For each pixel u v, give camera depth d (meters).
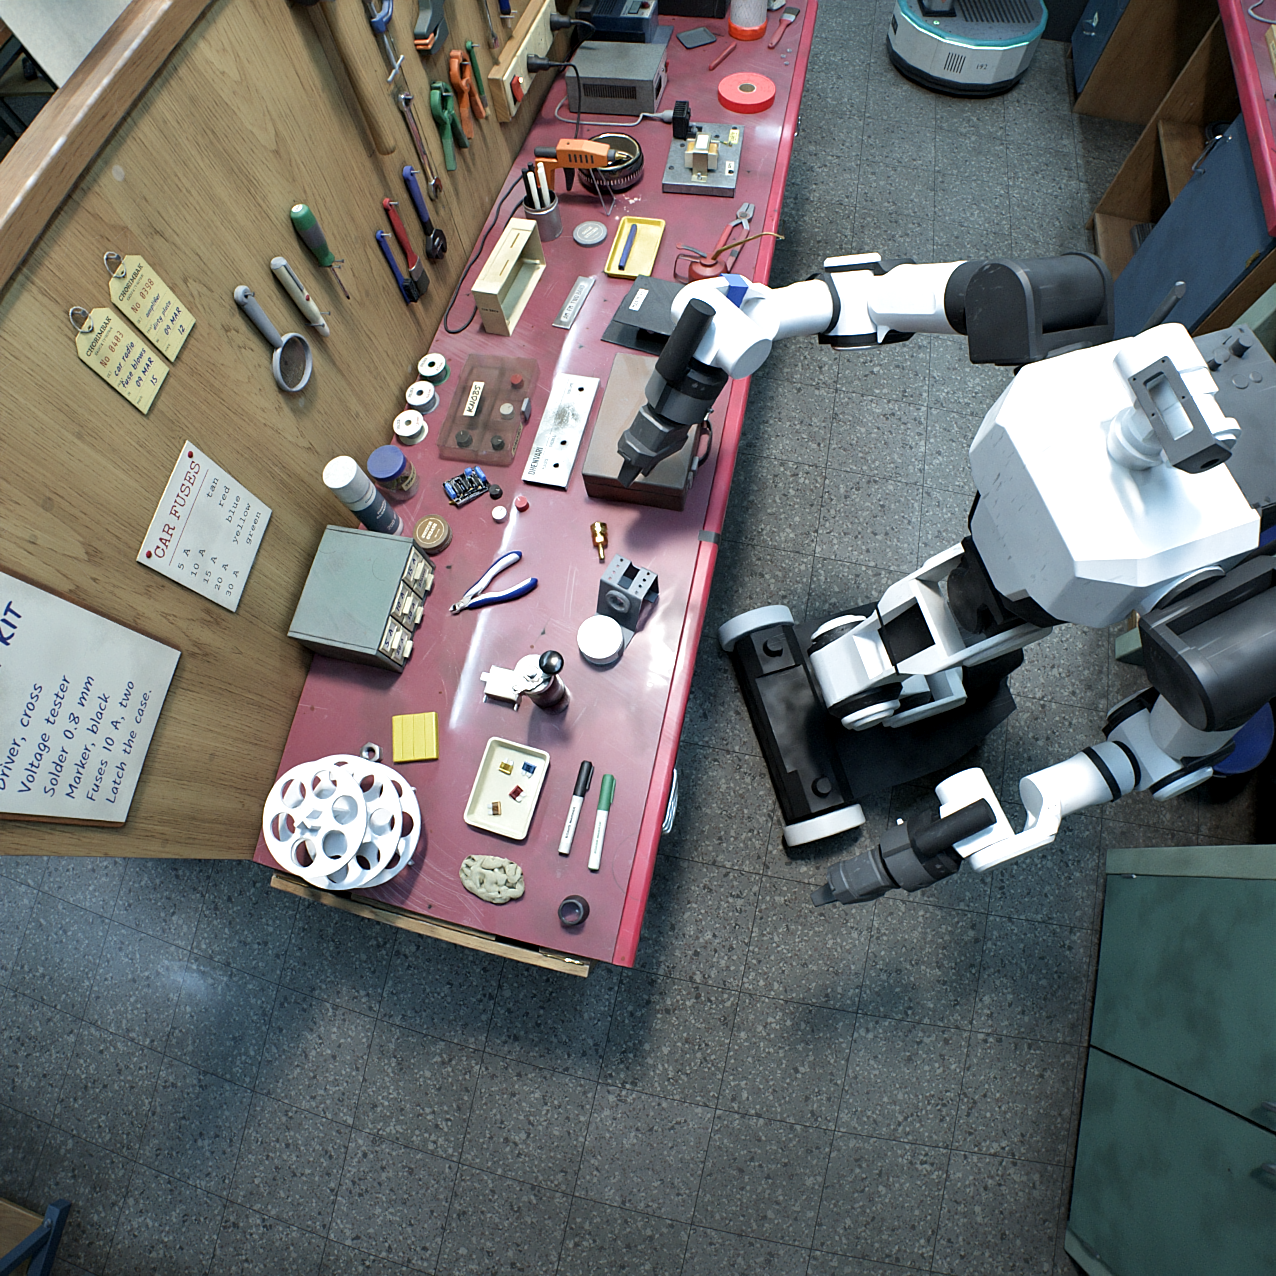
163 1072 1.647
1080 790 0.795
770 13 1.538
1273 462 0.574
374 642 0.963
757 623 1.731
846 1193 1.495
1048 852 1.709
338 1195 1.543
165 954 1.744
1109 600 0.625
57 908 1.793
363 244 0.959
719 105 1.423
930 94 2.605
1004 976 1.625
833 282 0.884
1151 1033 1.320
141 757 0.726
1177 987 1.280
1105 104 2.478
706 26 1.530
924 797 1.774
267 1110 1.612
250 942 1.747
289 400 0.887
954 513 2.007
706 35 1.512
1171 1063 1.238
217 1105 1.618
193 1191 1.553
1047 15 2.386
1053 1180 1.468
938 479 2.043
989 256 2.306
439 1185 1.545
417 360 1.215
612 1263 1.474
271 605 0.944
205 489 0.763
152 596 0.715
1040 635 0.956
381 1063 1.642
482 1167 1.556
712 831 1.781
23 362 0.506
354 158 0.878
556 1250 1.488
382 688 1.053
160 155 0.582
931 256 2.314
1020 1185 1.471
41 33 0.481
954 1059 1.574
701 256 1.177
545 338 1.234
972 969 1.637
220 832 0.901
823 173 2.466
